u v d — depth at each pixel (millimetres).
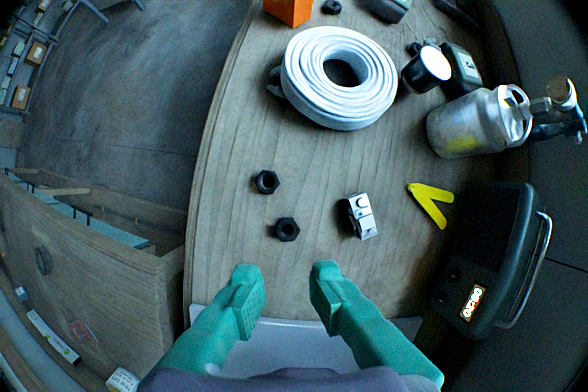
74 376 230
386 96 224
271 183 281
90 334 287
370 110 225
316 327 283
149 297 290
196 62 1067
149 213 967
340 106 222
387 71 217
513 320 124
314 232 289
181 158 1122
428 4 256
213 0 1010
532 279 119
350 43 215
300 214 286
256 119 273
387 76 219
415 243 297
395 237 295
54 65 908
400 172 286
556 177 138
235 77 266
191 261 288
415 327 294
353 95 220
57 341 275
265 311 297
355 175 284
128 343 299
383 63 215
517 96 205
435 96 278
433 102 279
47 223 266
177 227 979
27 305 281
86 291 285
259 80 268
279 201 284
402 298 306
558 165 132
